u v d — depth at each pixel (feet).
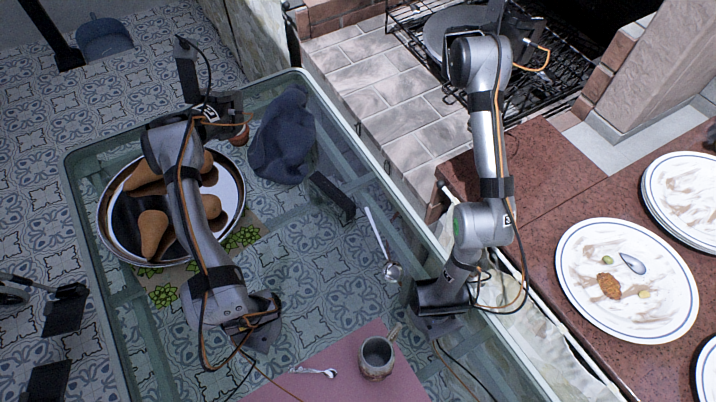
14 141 7.463
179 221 1.797
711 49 3.090
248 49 7.082
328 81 4.635
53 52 8.709
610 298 2.764
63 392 4.845
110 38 8.958
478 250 2.206
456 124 4.302
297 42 5.500
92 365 5.514
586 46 4.788
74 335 5.713
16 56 8.625
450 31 2.055
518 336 3.215
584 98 3.720
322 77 4.747
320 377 3.059
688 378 2.540
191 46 2.424
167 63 8.594
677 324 2.641
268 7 5.038
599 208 3.163
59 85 8.213
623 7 4.614
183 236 1.768
